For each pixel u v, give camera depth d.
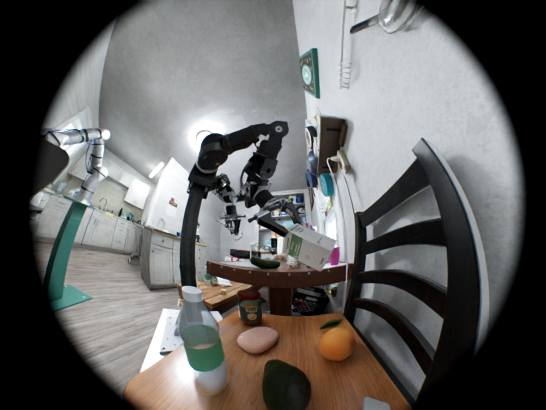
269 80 0.680
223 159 0.324
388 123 0.128
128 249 0.816
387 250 0.208
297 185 2.914
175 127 0.951
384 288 0.163
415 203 0.109
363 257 0.270
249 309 0.223
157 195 1.243
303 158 2.027
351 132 0.355
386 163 0.201
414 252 0.097
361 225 0.316
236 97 0.854
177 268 1.081
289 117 1.236
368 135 0.244
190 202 0.339
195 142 1.410
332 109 0.435
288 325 0.206
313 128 0.902
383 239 0.195
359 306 0.173
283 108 1.095
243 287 0.924
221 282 0.913
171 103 0.555
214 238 3.068
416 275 0.055
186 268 0.246
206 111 0.926
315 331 0.155
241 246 3.131
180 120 0.880
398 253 0.153
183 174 1.975
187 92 0.535
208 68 0.363
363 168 0.352
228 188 0.618
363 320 0.180
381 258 0.231
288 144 1.722
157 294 0.488
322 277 0.370
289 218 3.115
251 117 1.206
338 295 0.515
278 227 0.310
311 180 1.474
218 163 0.331
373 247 0.231
